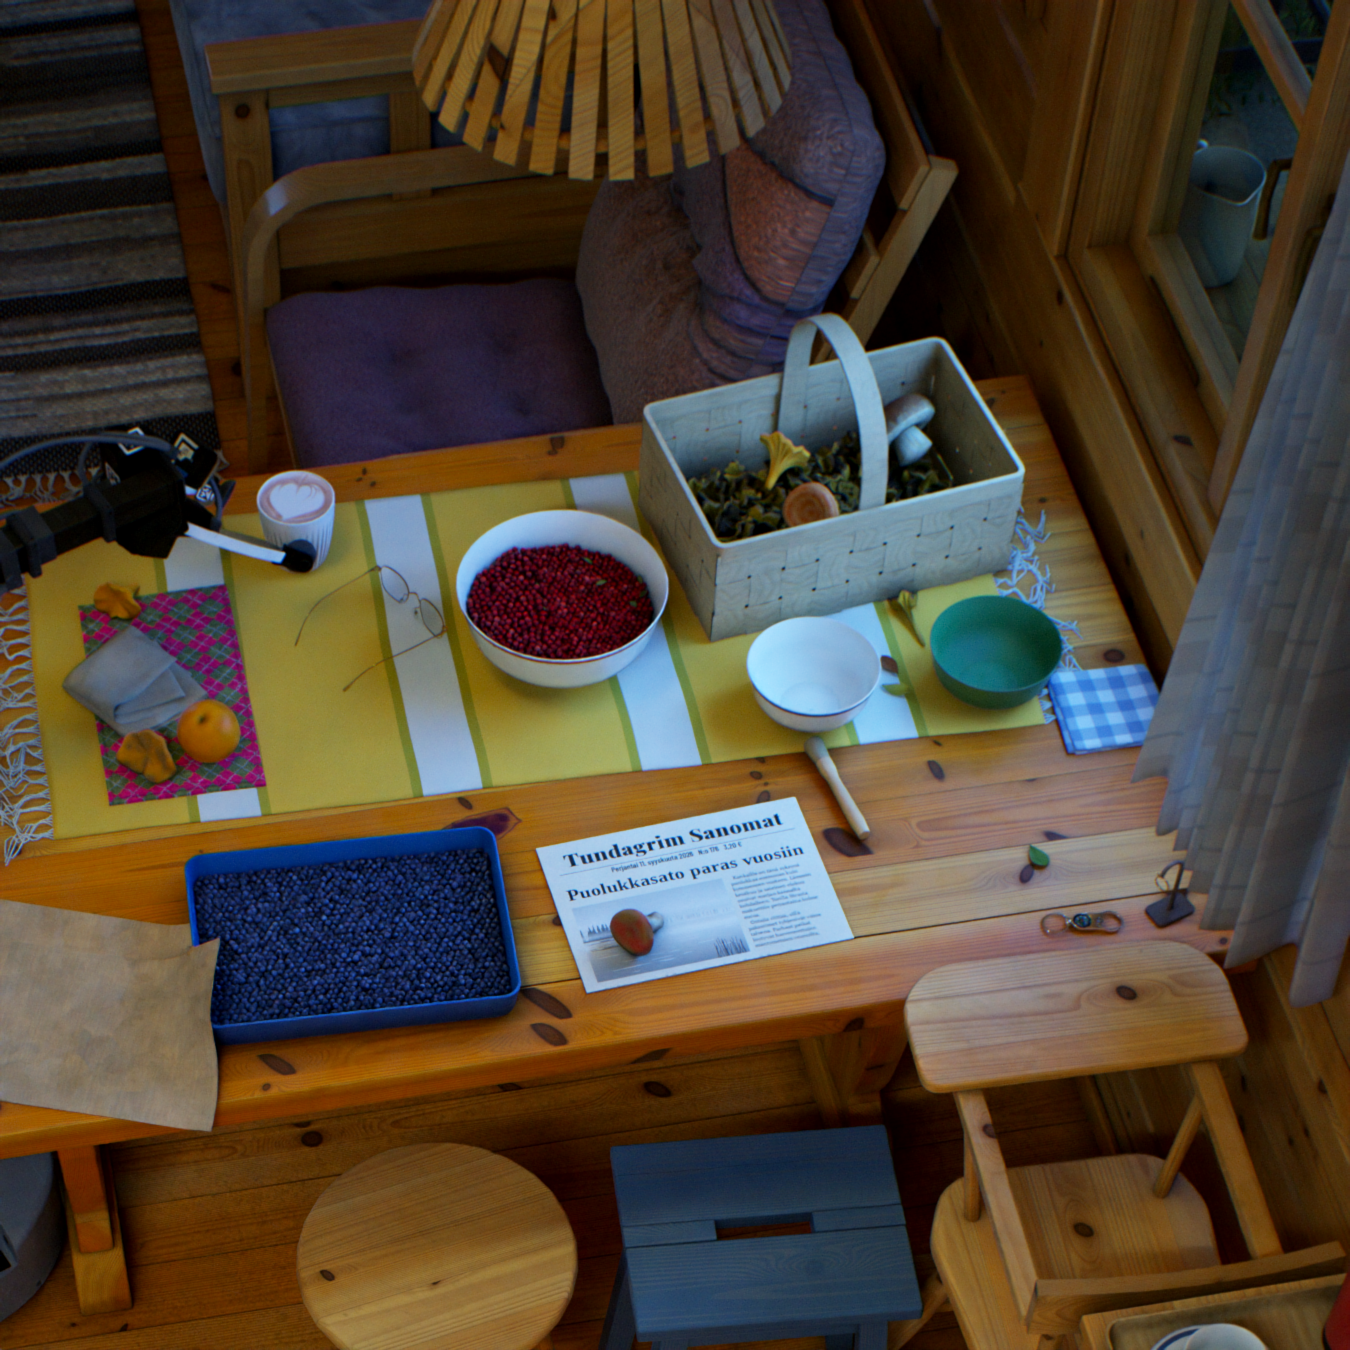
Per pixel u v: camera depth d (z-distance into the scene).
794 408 3.629
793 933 3.326
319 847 3.346
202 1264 3.977
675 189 4.074
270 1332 3.921
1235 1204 3.122
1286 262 3.079
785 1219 3.481
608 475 3.713
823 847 3.395
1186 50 3.353
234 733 3.423
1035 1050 3.198
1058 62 3.555
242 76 4.349
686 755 3.467
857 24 3.904
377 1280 3.424
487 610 3.496
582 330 4.347
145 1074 3.227
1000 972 3.254
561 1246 3.447
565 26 2.627
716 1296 3.410
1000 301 3.960
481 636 3.439
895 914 3.343
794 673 3.518
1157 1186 3.335
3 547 3.153
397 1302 3.408
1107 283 3.582
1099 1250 3.308
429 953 3.288
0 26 5.376
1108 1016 3.221
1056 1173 3.363
